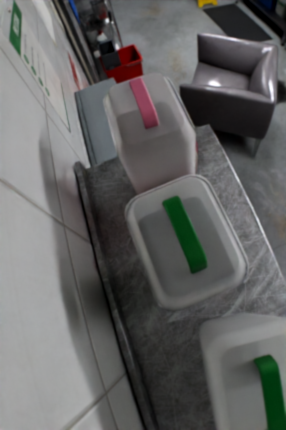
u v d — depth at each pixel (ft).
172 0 11.052
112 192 1.505
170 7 10.811
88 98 2.307
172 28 10.110
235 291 1.196
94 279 1.177
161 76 0.893
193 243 0.615
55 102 1.548
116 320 1.159
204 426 0.987
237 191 1.370
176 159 0.891
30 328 0.560
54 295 0.746
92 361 0.806
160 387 1.097
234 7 10.131
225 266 0.631
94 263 1.269
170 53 9.493
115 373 0.953
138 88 0.820
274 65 5.503
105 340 1.005
